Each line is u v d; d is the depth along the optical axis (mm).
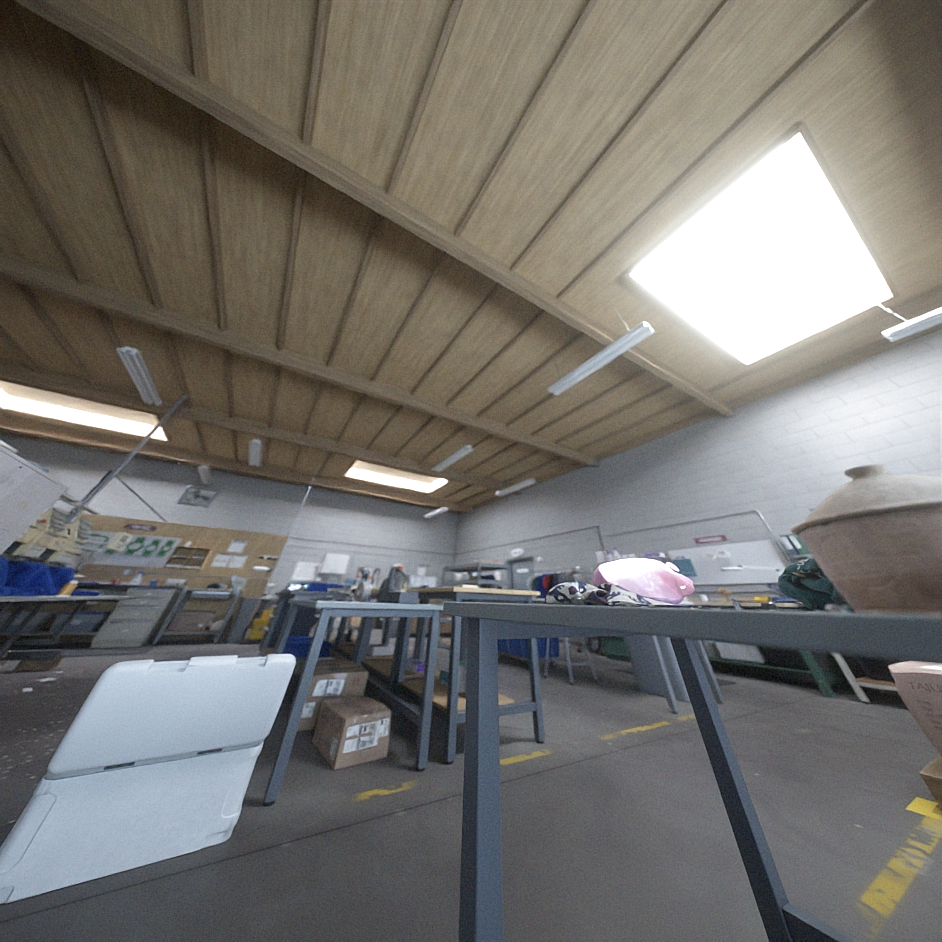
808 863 866
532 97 1976
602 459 6444
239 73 1921
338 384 4249
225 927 651
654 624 286
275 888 742
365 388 4361
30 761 1255
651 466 5477
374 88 1961
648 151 2194
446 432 5909
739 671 3587
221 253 2923
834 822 1040
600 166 2276
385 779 1208
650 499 5263
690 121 2053
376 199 2274
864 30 1715
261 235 2779
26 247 2937
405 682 1922
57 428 6061
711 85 1910
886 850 923
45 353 4248
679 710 2144
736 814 623
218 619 4990
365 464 7920
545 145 2181
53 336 3863
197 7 1677
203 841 854
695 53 1802
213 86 1941
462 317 3516
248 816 981
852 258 3003
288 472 7827
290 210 2593
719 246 2939
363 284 3183
